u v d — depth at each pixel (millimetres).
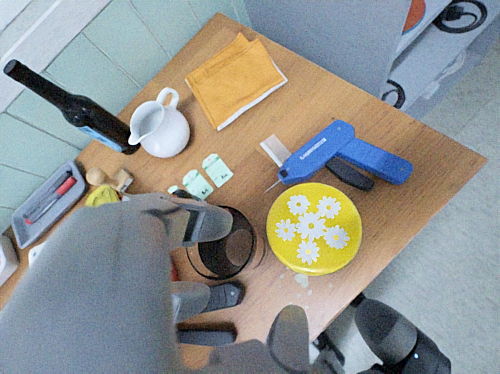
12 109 454
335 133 373
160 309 60
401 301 1033
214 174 444
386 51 416
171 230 120
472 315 952
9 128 469
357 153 355
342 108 407
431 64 817
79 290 54
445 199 325
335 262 222
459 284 991
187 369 75
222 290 350
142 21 502
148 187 483
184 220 132
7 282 525
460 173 328
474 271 989
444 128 1179
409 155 354
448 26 831
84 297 53
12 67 324
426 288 1020
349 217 229
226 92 483
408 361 425
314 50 557
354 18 413
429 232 1074
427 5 459
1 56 404
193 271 403
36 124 494
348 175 354
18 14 386
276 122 438
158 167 491
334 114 408
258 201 404
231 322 361
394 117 377
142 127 471
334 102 415
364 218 348
